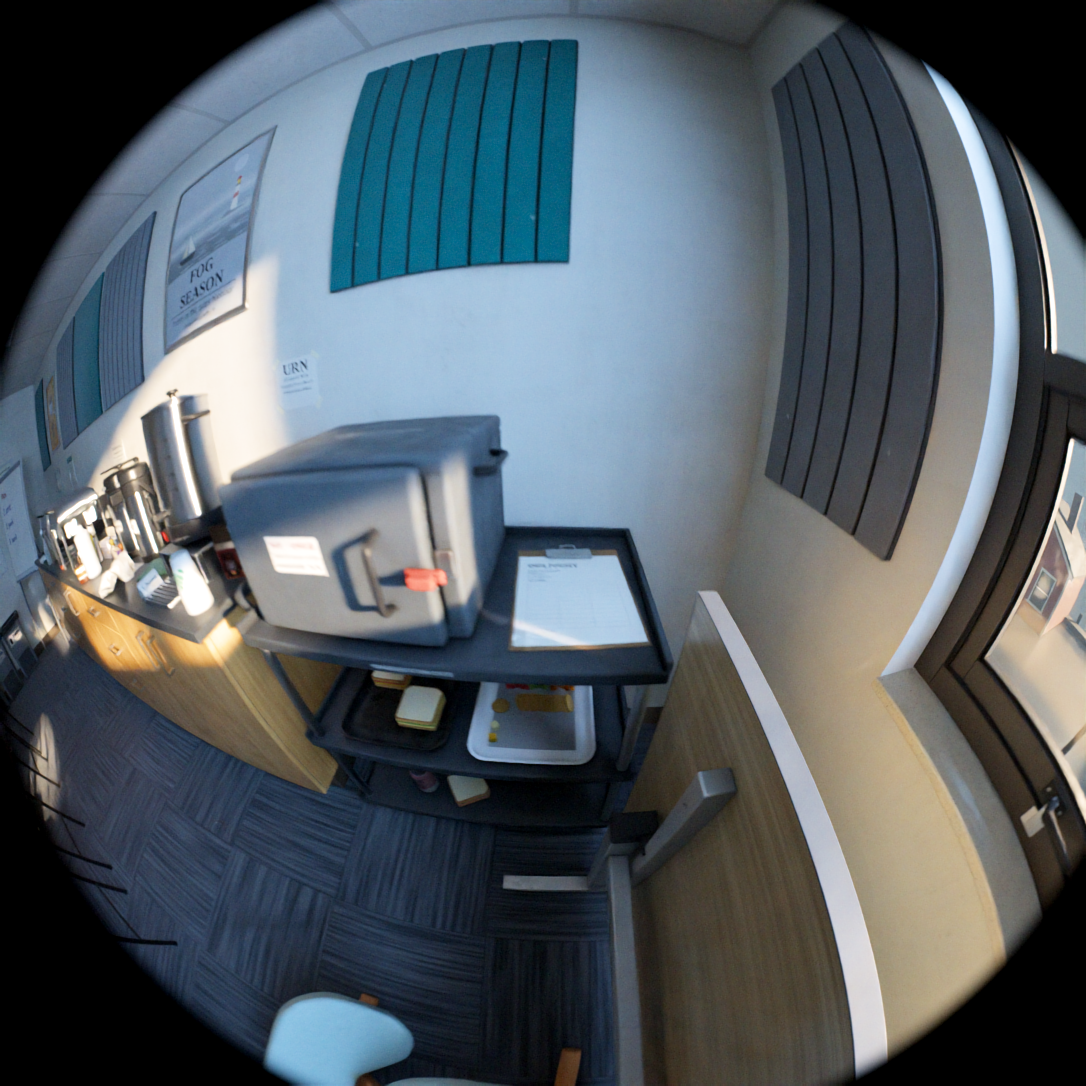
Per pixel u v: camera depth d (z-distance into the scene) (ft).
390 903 2.072
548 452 2.747
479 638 1.811
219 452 2.557
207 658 1.726
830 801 1.402
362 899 2.019
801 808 0.551
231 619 1.939
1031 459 0.559
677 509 2.984
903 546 1.215
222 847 1.798
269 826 2.357
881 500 1.314
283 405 2.420
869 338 1.205
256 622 1.705
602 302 2.191
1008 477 0.709
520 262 2.003
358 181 1.471
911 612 1.140
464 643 1.769
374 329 2.205
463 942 1.861
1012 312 0.400
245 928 1.074
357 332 2.200
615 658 1.719
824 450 1.752
